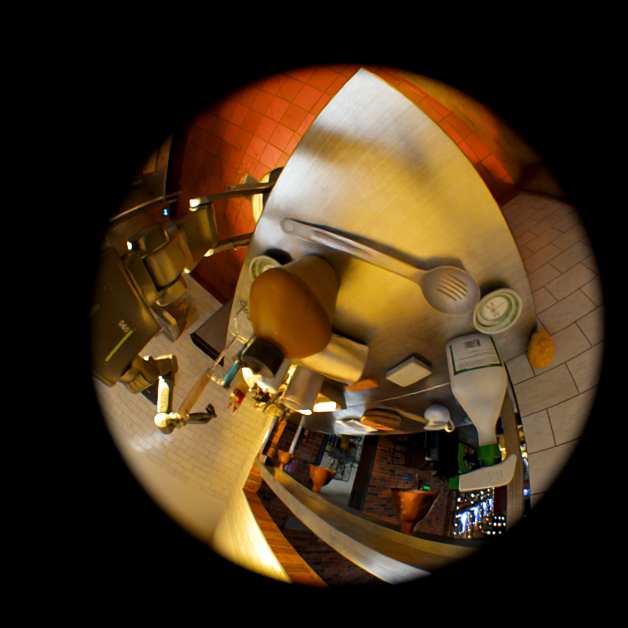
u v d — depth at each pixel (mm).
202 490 879
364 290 296
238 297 403
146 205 705
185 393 1252
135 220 677
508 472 113
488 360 229
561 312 220
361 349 348
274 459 1743
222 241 712
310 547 1207
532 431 176
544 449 136
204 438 1182
